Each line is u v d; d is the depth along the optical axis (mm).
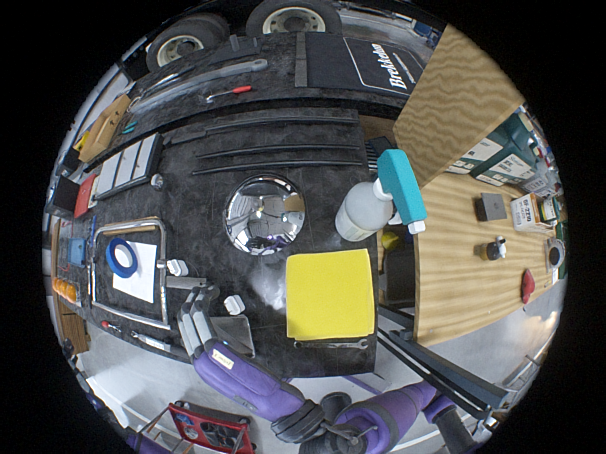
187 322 269
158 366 1256
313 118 489
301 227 469
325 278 455
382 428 214
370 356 443
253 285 465
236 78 558
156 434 1094
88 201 486
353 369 438
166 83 580
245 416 1217
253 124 496
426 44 1938
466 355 1265
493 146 317
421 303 487
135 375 1222
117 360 1231
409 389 352
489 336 1278
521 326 1263
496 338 1269
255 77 555
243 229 436
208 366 228
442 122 313
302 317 443
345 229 408
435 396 381
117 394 1146
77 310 436
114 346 1254
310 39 598
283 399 218
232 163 504
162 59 1093
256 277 467
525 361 1165
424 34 1943
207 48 619
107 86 1201
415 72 573
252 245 443
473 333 1292
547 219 342
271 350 446
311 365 441
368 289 454
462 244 507
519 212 474
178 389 1232
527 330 1245
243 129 514
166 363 1265
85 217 487
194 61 599
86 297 448
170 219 486
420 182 471
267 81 550
